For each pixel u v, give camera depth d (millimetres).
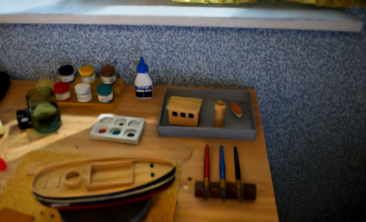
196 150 774
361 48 897
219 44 929
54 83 1016
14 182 696
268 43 914
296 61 937
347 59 920
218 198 663
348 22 801
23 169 726
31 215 625
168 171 613
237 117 867
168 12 847
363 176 1174
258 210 638
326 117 1039
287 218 1344
